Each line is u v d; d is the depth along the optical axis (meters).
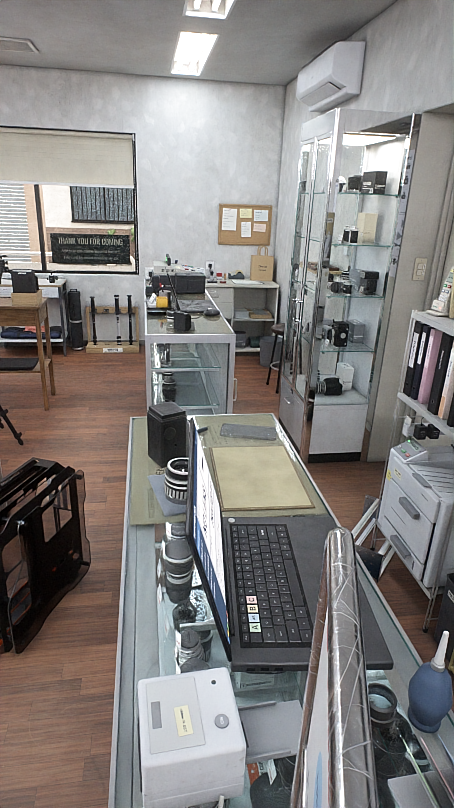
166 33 3.452
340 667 0.167
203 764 0.534
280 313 5.274
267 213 5.286
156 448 1.244
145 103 4.755
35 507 1.851
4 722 1.584
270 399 4.238
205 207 5.181
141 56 4.048
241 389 4.436
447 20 2.307
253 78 4.636
